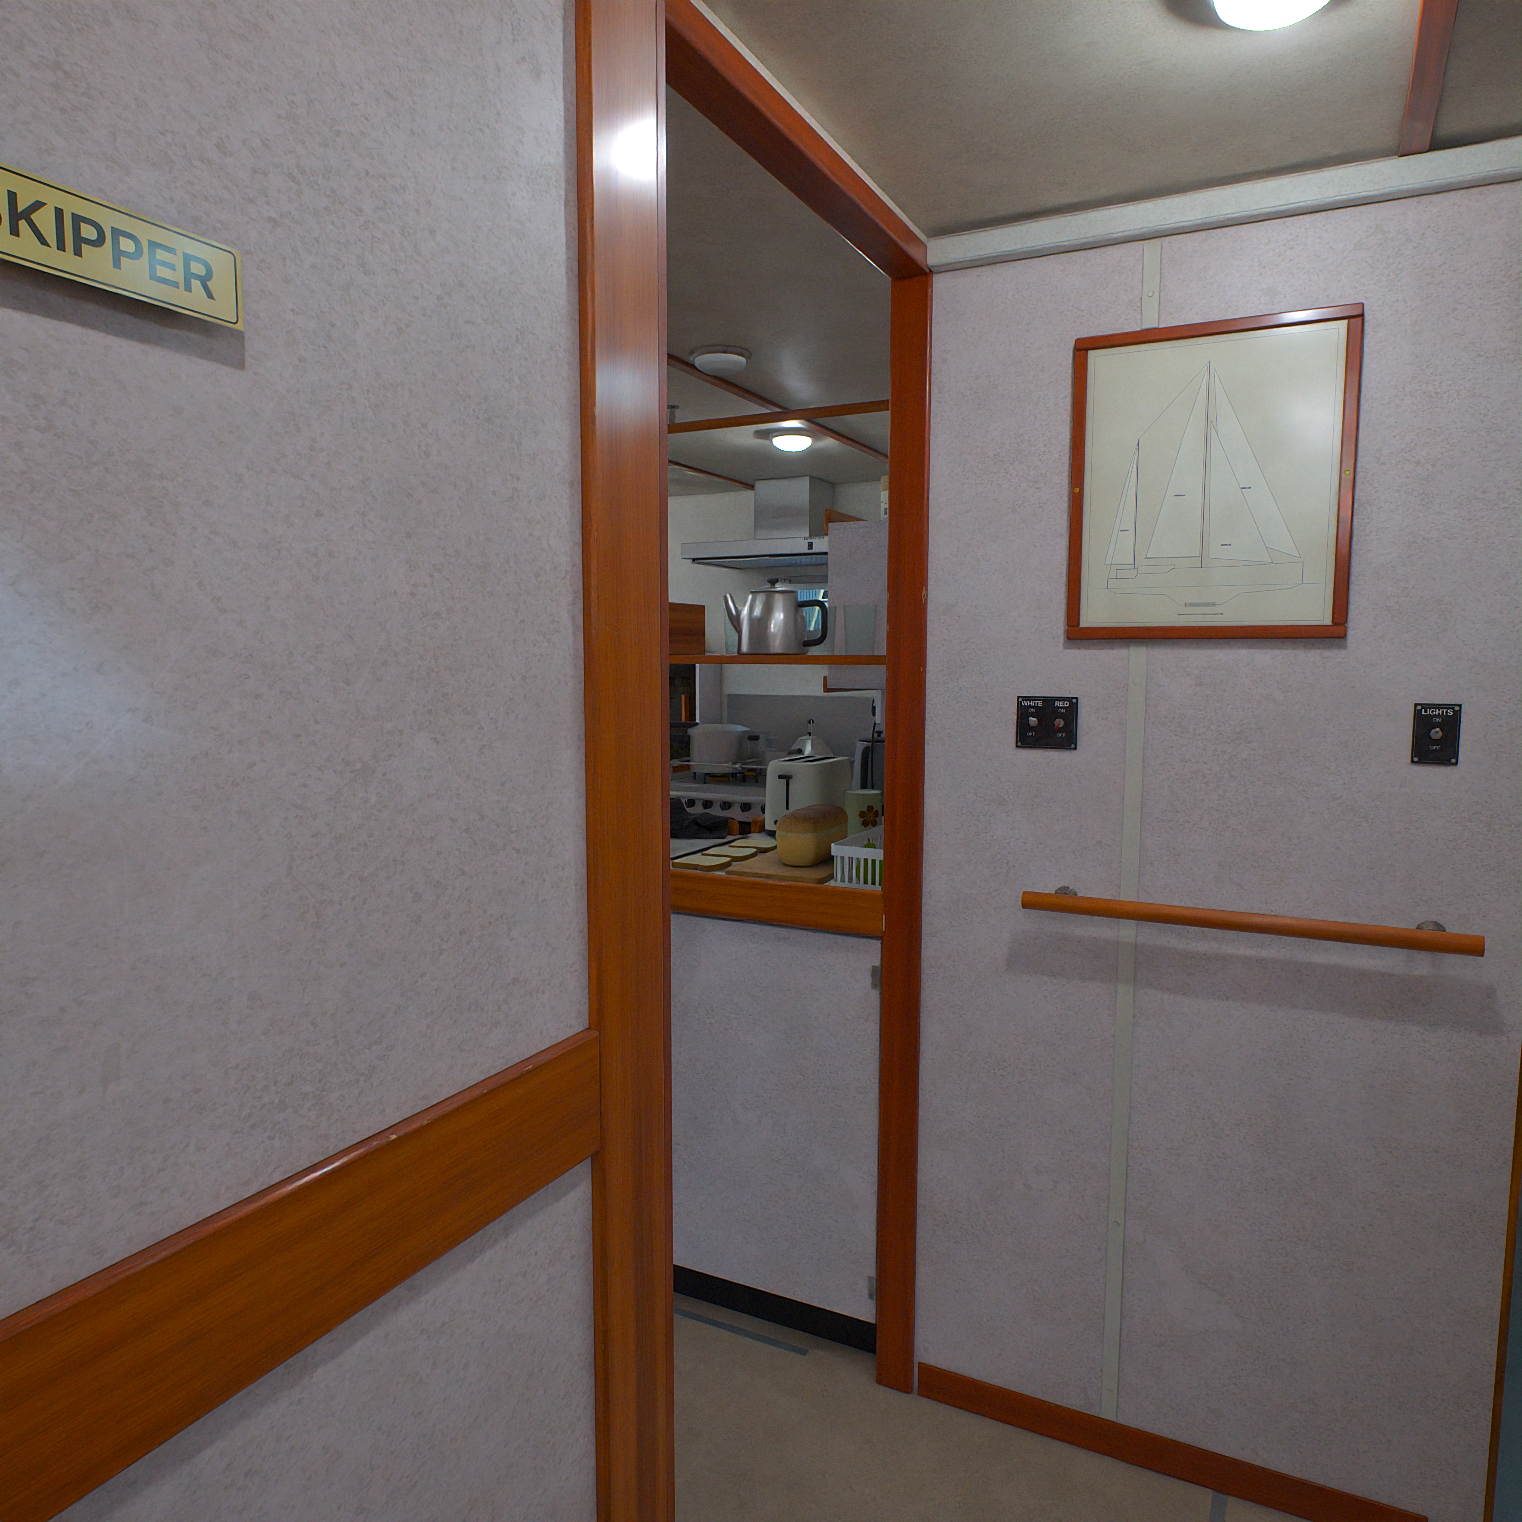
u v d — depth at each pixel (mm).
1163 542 1679
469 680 655
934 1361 1991
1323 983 1641
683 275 1990
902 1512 1732
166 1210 495
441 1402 663
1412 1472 1645
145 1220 486
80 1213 460
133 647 469
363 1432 608
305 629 548
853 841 2243
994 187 1613
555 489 718
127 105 455
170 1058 493
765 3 1160
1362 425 1552
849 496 4354
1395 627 1557
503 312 665
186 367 484
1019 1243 1897
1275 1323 1716
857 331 2329
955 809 1879
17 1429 432
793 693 4545
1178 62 1272
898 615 1882
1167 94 1344
